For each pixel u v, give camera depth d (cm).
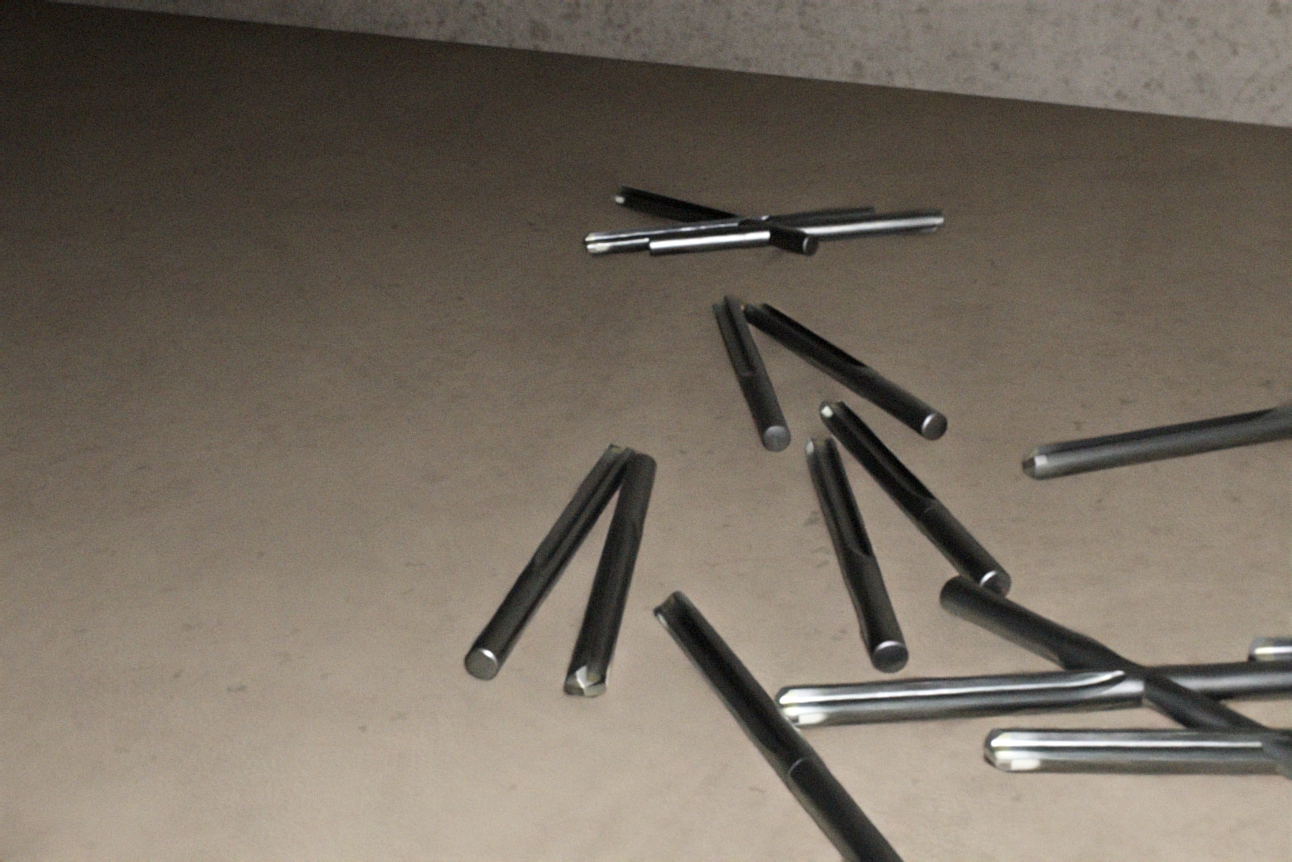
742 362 57.9
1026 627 41.3
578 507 49.0
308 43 115.4
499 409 57.6
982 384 56.1
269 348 64.5
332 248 74.8
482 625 45.0
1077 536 46.6
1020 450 51.6
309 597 47.1
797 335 59.0
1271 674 38.6
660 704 41.0
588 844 36.5
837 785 36.1
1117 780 36.9
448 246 73.7
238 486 53.8
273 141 92.4
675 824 36.8
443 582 47.2
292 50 113.7
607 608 43.9
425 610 45.9
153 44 119.5
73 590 48.6
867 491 50.0
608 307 65.4
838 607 44.3
